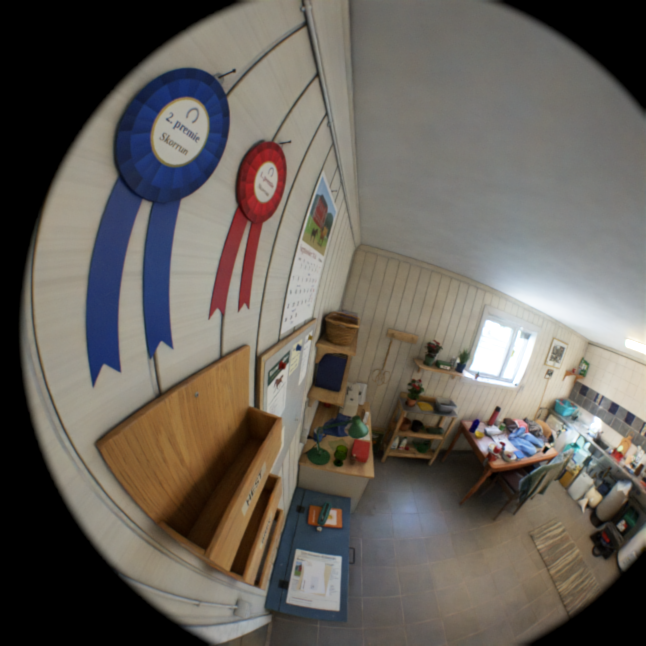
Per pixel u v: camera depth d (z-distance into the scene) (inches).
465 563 31.89
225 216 6.49
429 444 94.83
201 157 3.38
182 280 5.23
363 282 78.32
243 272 9.52
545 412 98.97
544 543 28.17
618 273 14.25
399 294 79.75
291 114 6.56
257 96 3.64
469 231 32.88
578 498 45.07
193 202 4.35
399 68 5.44
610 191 5.58
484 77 4.05
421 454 87.99
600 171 4.89
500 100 5.45
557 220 15.67
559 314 67.09
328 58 4.26
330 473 47.00
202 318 7.01
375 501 61.69
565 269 26.60
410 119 11.04
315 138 10.81
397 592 23.06
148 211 2.63
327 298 42.02
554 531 31.93
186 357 6.21
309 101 7.03
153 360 4.42
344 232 39.60
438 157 15.65
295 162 10.15
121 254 2.17
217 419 8.38
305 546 27.48
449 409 81.95
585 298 32.77
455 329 83.55
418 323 82.45
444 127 10.86
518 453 59.70
